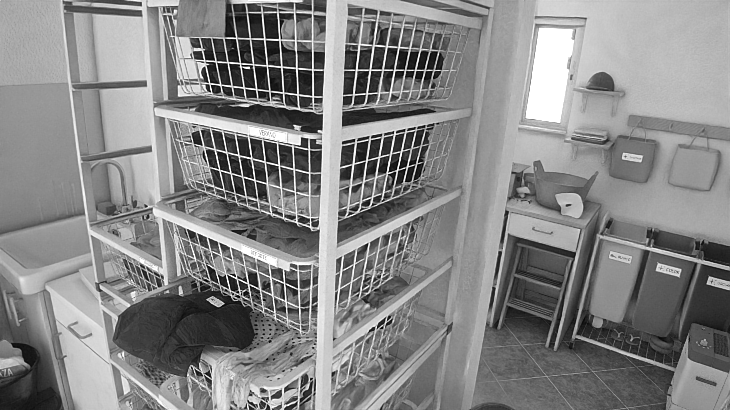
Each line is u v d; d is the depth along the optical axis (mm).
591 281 3234
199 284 1116
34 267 1982
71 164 2213
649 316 2706
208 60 769
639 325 2755
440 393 1289
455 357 1386
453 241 1298
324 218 664
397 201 1050
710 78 2564
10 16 1859
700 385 2162
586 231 2771
